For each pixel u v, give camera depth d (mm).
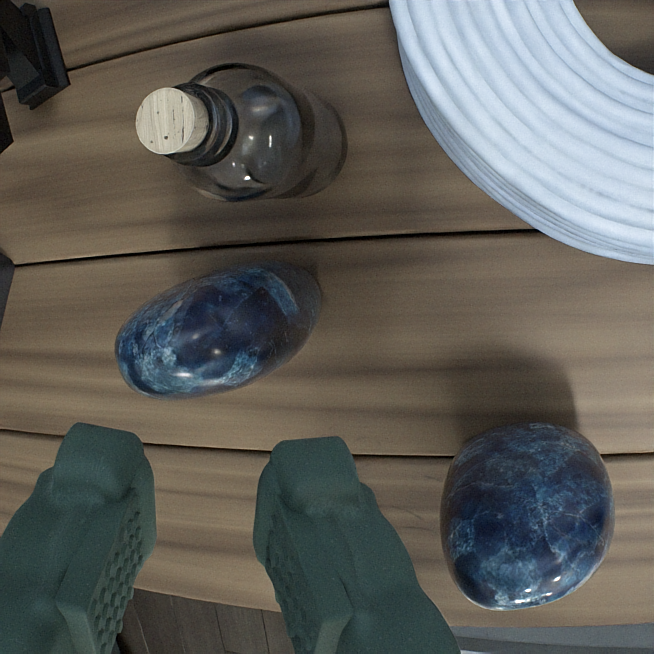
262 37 219
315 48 215
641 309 204
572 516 150
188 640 1020
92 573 87
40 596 80
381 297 228
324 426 245
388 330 230
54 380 278
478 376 225
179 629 1019
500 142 155
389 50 208
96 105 242
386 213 221
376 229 223
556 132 148
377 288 228
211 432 260
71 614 81
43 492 103
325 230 228
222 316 160
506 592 142
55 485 101
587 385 215
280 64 219
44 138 252
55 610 80
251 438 255
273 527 112
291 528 104
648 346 206
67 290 265
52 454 289
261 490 115
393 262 224
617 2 183
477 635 340
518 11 144
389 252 224
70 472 100
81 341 268
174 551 280
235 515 266
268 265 193
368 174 220
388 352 232
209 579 279
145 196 245
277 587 113
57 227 259
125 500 103
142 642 1056
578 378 215
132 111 238
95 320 264
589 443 188
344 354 237
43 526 95
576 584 143
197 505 270
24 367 282
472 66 153
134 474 107
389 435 239
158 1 226
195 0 222
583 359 213
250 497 262
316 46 214
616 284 205
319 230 229
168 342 153
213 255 242
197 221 241
